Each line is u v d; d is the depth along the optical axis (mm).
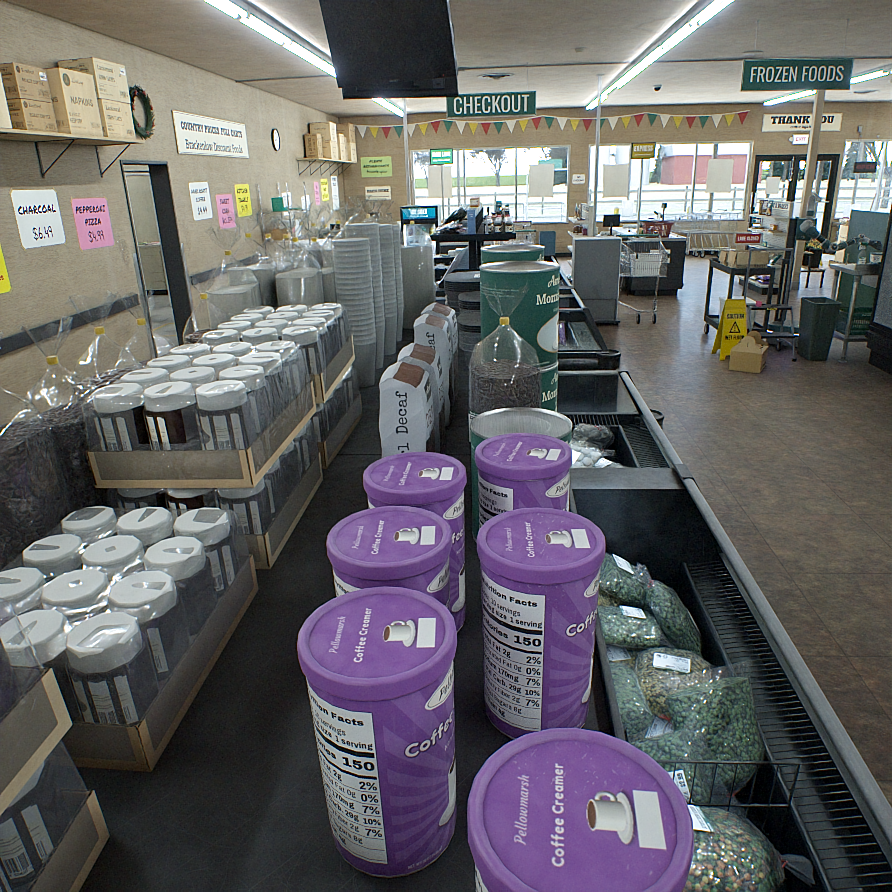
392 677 398
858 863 1258
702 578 2200
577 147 14830
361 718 407
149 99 6909
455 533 674
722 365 6594
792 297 10019
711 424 5068
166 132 7283
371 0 3525
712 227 15231
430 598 472
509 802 317
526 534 558
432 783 446
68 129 5087
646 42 7453
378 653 423
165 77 7233
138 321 1044
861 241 6662
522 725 568
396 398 917
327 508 1008
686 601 2122
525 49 7726
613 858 288
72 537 704
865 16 6208
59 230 5510
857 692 2418
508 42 7293
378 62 3718
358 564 519
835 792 1335
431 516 590
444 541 546
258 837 498
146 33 6118
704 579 2194
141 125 6765
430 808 453
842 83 6553
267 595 799
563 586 512
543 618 522
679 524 2142
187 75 7747
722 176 14902
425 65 3635
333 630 446
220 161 8716
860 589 3018
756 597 1512
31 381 5195
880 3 5709
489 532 563
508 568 512
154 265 12048
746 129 14413
